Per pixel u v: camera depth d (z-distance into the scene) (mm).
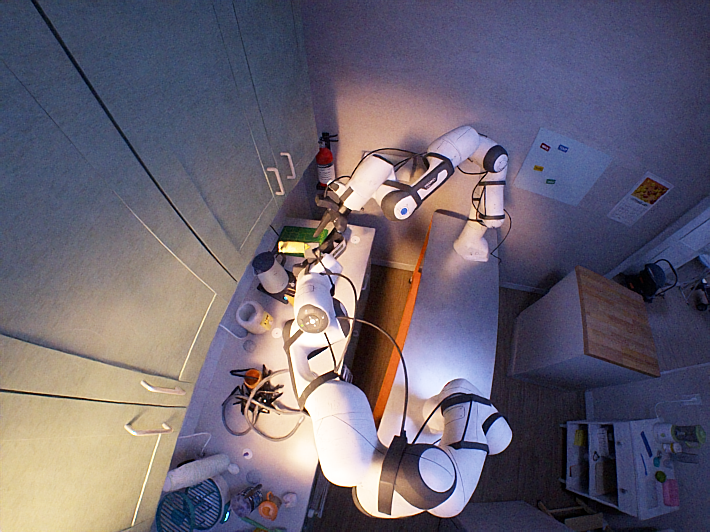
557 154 893
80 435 143
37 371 109
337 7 598
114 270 219
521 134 897
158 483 252
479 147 625
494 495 1063
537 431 1299
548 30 469
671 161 584
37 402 103
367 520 1035
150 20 146
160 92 215
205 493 512
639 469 527
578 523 660
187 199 342
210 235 427
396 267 2225
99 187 176
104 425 181
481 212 892
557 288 1324
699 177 540
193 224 372
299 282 533
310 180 1529
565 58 525
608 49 415
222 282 493
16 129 72
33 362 106
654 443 576
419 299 1037
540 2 401
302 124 718
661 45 297
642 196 809
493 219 841
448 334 939
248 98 415
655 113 484
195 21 206
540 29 479
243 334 966
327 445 273
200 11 203
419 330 954
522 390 1518
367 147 1226
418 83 848
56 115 101
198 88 279
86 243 172
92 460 150
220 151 395
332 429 290
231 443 686
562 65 553
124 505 173
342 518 1043
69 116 114
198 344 420
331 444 272
